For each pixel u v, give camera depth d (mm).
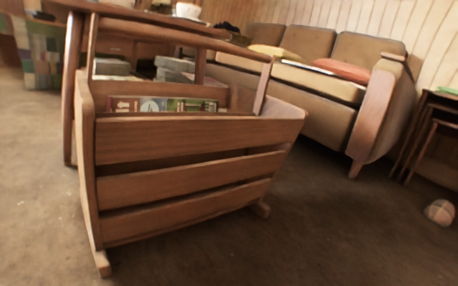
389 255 492
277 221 566
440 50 1133
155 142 265
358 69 992
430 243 571
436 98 974
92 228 280
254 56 456
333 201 721
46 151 579
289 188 746
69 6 376
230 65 1454
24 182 436
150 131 251
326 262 449
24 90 1063
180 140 288
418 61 1234
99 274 297
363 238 550
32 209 376
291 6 1991
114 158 241
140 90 461
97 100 404
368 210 705
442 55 1128
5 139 574
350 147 873
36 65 1074
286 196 694
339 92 894
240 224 526
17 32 957
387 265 456
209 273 374
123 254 360
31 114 790
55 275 279
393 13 1307
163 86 495
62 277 280
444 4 1101
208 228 489
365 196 805
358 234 565
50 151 586
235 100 611
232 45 413
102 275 299
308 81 1005
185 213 399
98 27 254
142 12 477
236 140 359
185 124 277
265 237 499
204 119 292
